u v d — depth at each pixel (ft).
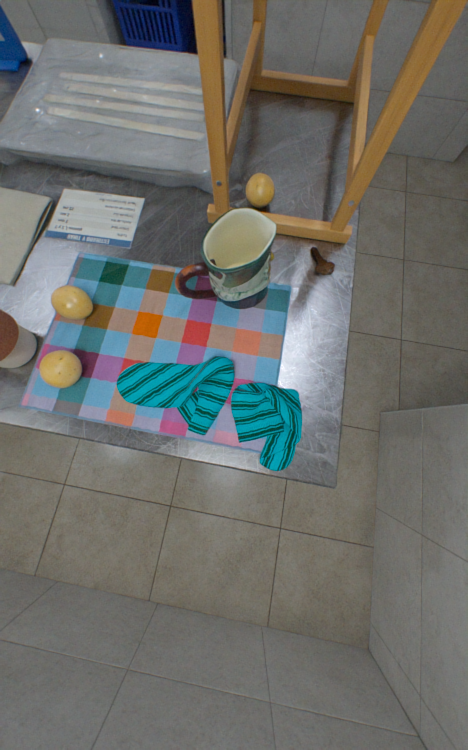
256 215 0.929
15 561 3.424
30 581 3.270
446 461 2.550
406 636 2.650
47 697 2.069
